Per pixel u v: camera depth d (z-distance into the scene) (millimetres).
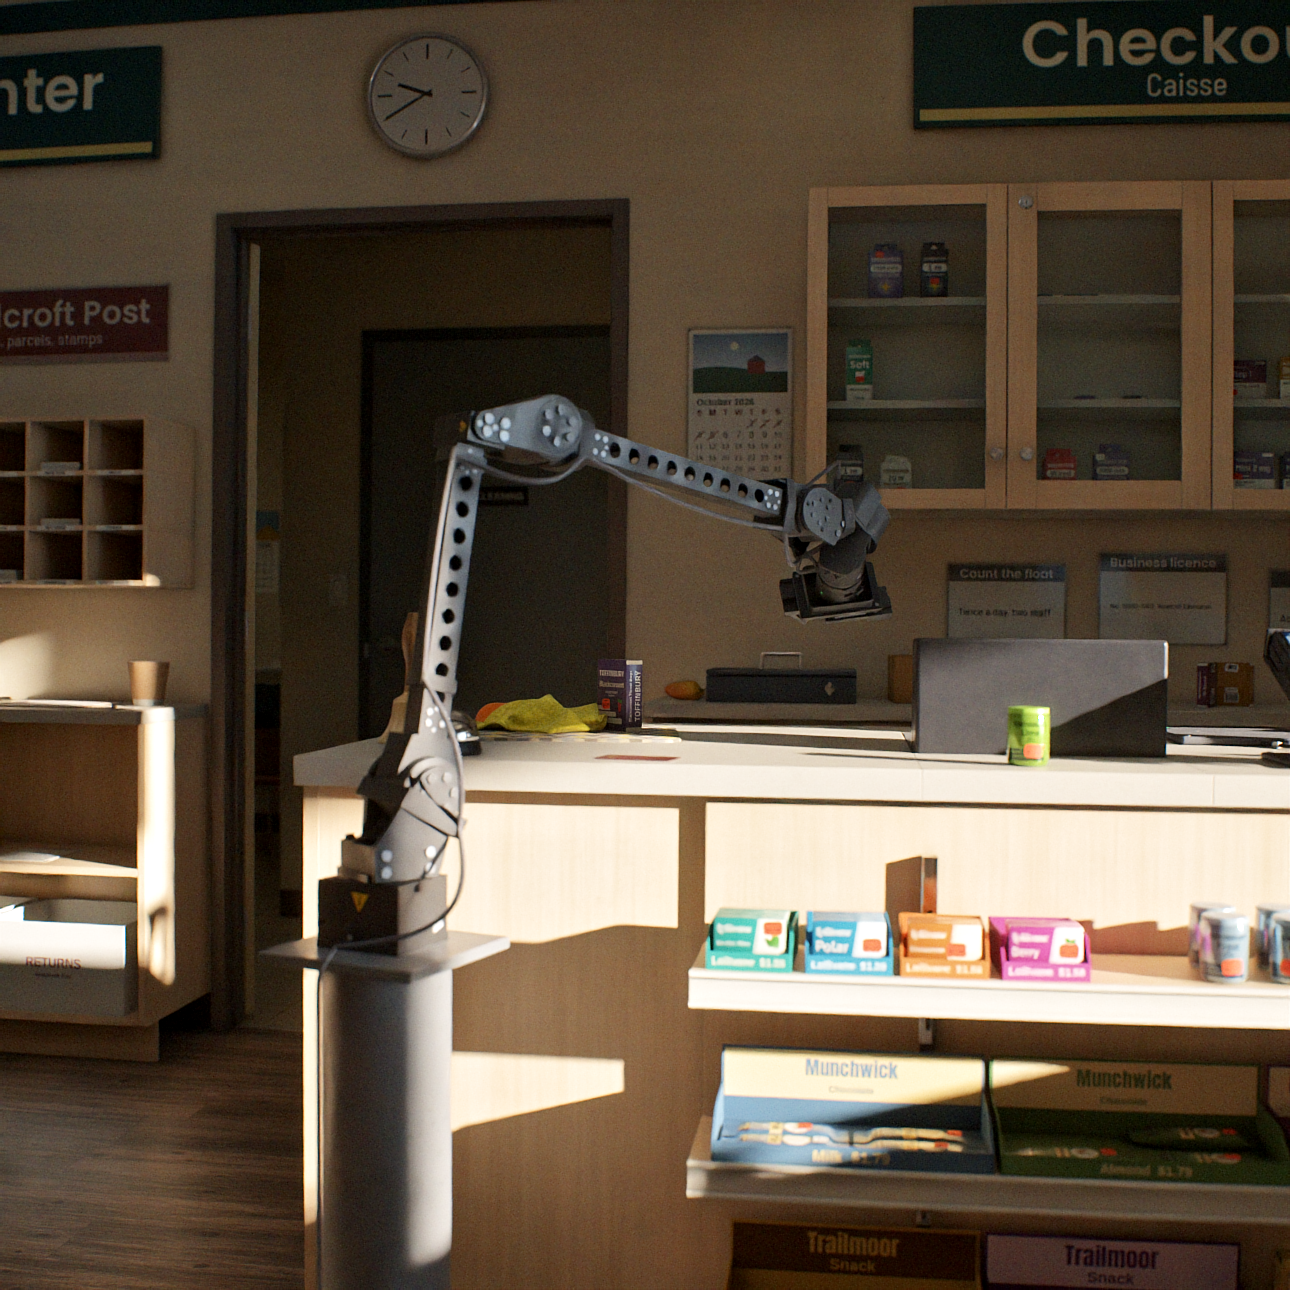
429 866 1419
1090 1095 1469
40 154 3835
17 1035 3578
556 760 1575
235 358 3835
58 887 3865
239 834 3867
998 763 1584
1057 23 3481
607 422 5174
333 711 5332
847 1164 1386
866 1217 1535
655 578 3657
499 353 5223
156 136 3791
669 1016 1575
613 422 3655
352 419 5311
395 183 3736
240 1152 2926
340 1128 1389
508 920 1598
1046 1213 1351
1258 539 3462
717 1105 1445
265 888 5935
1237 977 1348
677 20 3635
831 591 1847
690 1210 1574
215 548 3798
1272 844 1476
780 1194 1391
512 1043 1599
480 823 1601
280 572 5494
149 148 3793
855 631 3592
